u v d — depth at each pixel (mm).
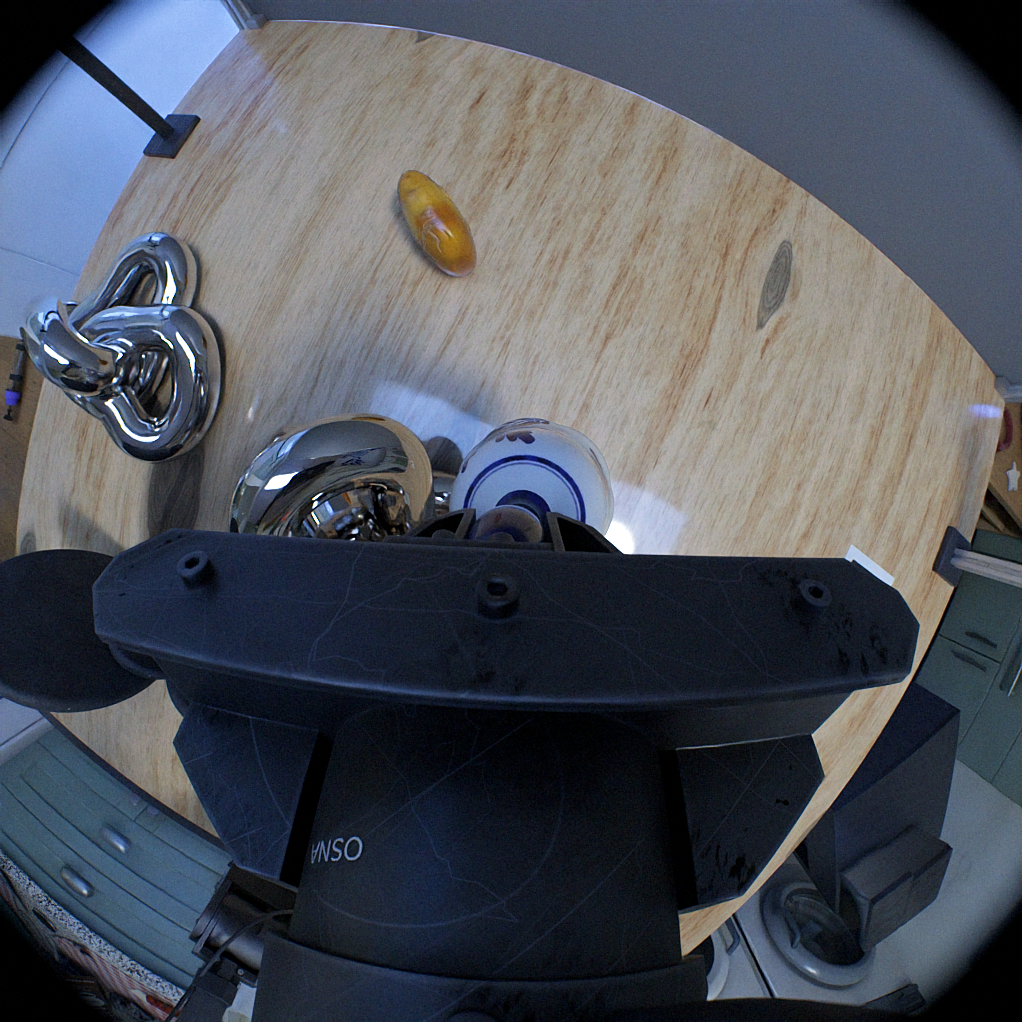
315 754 64
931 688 1093
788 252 359
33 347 206
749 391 376
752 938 827
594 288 363
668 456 382
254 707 64
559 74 330
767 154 330
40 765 629
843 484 389
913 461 388
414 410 374
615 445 381
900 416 381
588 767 51
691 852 51
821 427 381
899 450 386
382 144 339
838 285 363
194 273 323
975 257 256
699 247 359
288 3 270
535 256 359
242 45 305
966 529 400
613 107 337
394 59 323
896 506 393
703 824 55
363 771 51
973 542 1178
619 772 52
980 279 274
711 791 59
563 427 200
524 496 144
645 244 358
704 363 373
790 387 376
